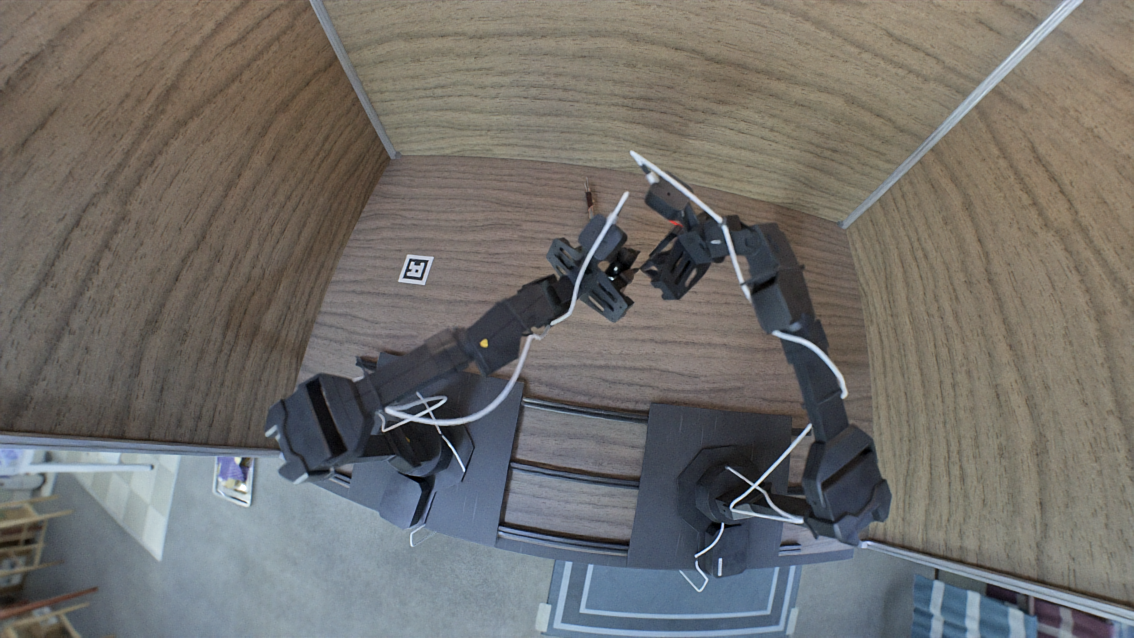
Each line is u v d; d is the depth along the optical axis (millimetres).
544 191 980
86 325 239
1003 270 387
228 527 1111
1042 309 305
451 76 746
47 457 1035
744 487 565
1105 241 203
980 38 313
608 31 594
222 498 1165
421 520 623
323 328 818
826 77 547
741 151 833
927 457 511
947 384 502
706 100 712
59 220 190
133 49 218
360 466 667
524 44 649
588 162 1005
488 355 375
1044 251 302
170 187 346
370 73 726
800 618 1029
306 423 288
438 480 659
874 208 811
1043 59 251
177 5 248
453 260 894
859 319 841
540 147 973
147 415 337
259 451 598
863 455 288
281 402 292
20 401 153
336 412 302
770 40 519
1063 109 239
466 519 637
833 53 490
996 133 377
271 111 519
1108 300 200
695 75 655
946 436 475
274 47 460
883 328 750
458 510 644
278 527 1152
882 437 674
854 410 741
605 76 709
